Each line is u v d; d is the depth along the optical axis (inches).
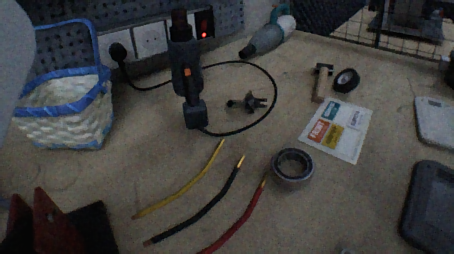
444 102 10.51
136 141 12.48
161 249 5.75
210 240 6.22
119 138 12.65
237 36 30.90
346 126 11.90
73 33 16.28
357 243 4.95
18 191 7.10
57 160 9.94
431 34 32.31
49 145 10.03
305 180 8.13
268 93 17.33
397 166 7.83
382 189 6.92
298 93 16.73
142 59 18.93
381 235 4.90
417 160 7.67
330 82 17.52
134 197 8.30
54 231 3.83
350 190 7.47
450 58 12.82
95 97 11.08
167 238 6.27
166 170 10.22
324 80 16.20
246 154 11.19
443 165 6.39
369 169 8.30
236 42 29.73
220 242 5.95
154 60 23.00
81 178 8.99
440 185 5.54
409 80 14.98
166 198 8.20
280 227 6.49
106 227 6.19
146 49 19.04
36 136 9.45
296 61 22.46
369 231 5.25
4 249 2.09
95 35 11.86
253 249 5.68
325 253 4.94
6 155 9.26
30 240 2.93
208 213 7.56
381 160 8.58
